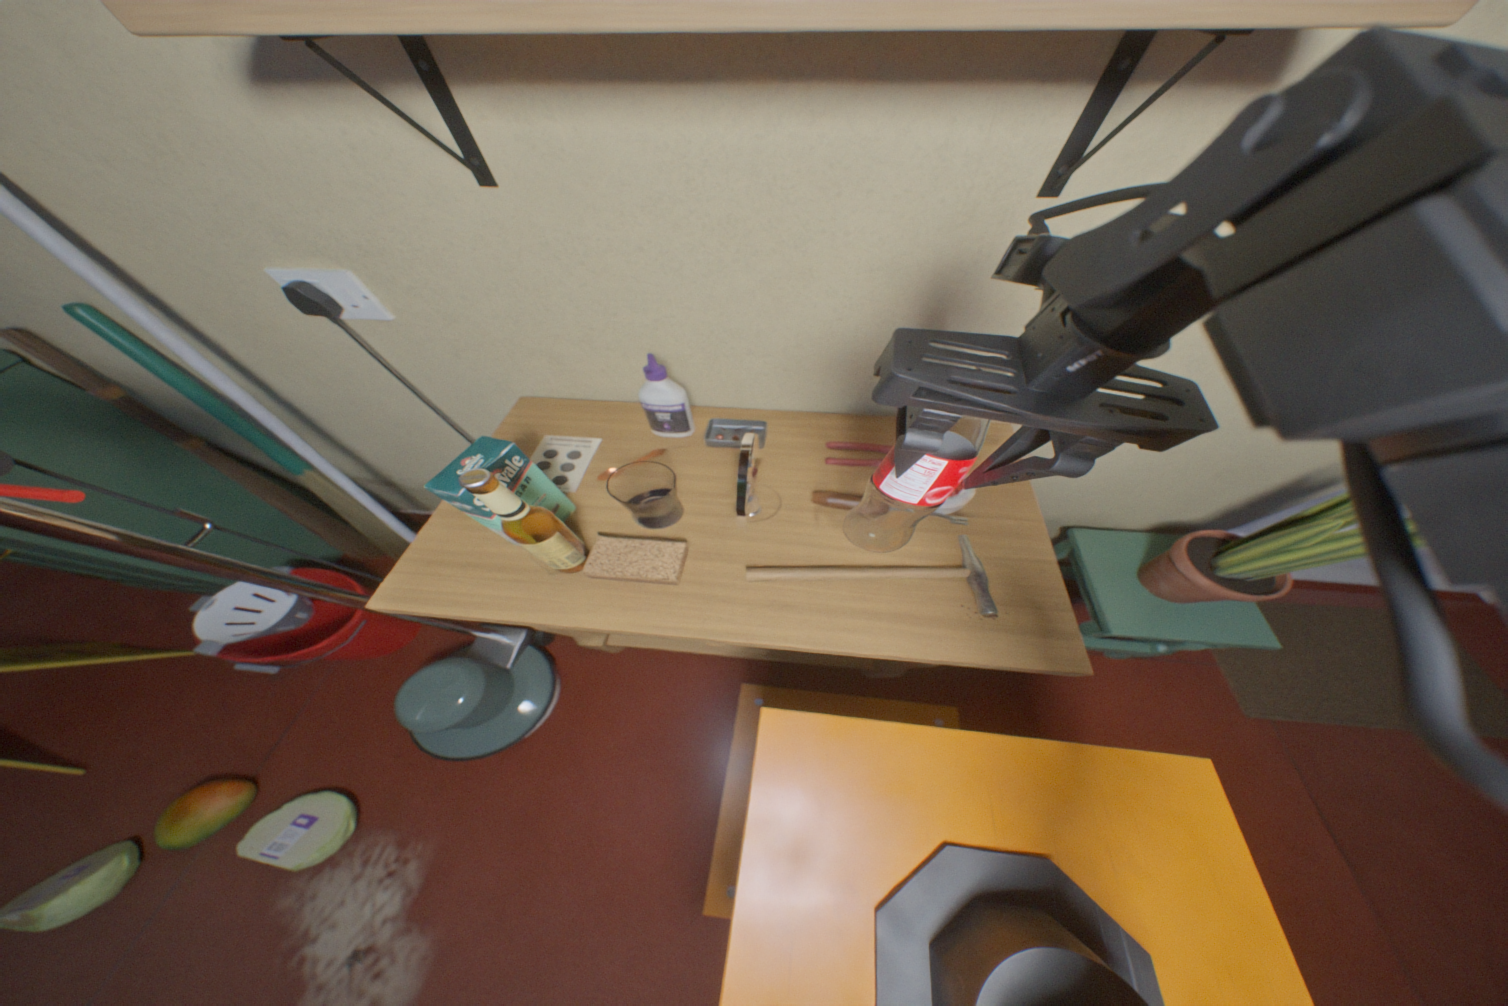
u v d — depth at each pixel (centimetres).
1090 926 34.5
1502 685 112.9
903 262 48.2
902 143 38.2
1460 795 98.7
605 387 73.3
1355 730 107.0
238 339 70.8
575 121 39.0
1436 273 7.3
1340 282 8.4
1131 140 36.6
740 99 36.5
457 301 59.3
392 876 92.4
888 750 42.9
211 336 70.8
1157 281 14.2
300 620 108.2
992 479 27.3
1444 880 89.9
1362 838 94.2
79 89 40.3
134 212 51.5
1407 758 103.2
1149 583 87.4
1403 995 80.2
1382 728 107.2
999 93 34.6
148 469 96.8
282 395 85.0
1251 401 9.9
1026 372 19.8
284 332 68.2
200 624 100.6
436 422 88.9
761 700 111.1
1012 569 52.9
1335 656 117.6
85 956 85.6
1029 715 110.0
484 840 95.9
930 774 41.7
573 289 55.7
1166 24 22.4
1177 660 117.9
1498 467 8.1
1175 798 40.2
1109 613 85.9
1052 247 20.0
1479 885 89.3
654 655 120.5
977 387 22.0
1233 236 11.0
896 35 32.2
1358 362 8.2
